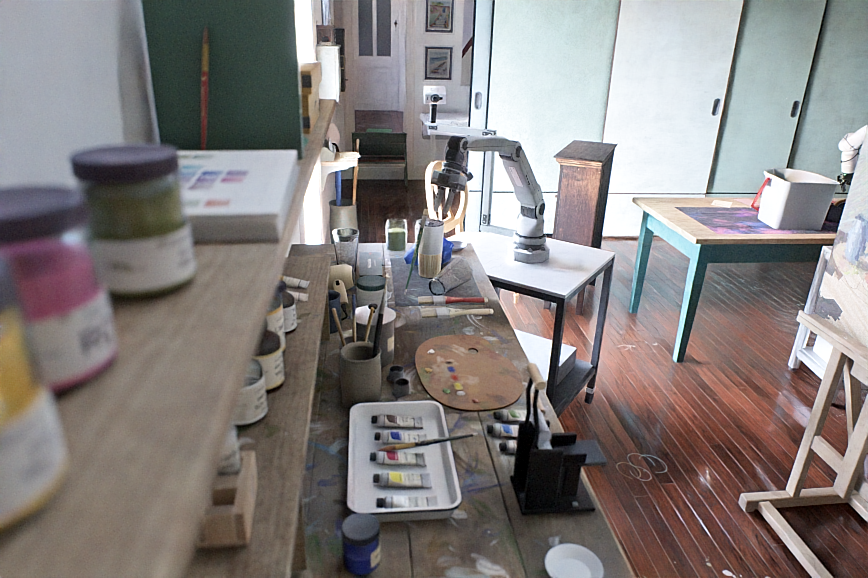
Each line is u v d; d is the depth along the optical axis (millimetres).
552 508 1081
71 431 296
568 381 2777
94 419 306
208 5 803
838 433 2829
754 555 2147
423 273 2062
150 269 423
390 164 6922
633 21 4709
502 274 2432
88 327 322
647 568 2087
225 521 678
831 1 4857
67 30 635
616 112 4978
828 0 4852
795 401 3073
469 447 1247
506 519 1066
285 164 744
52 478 248
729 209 3576
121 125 779
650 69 4868
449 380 1471
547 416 1353
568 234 3779
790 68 5011
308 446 1235
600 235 4180
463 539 1021
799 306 4168
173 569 232
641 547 2173
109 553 229
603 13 4693
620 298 4208
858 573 2078
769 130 5206
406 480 1125
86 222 318
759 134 5211
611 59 4837
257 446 861
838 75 5107
